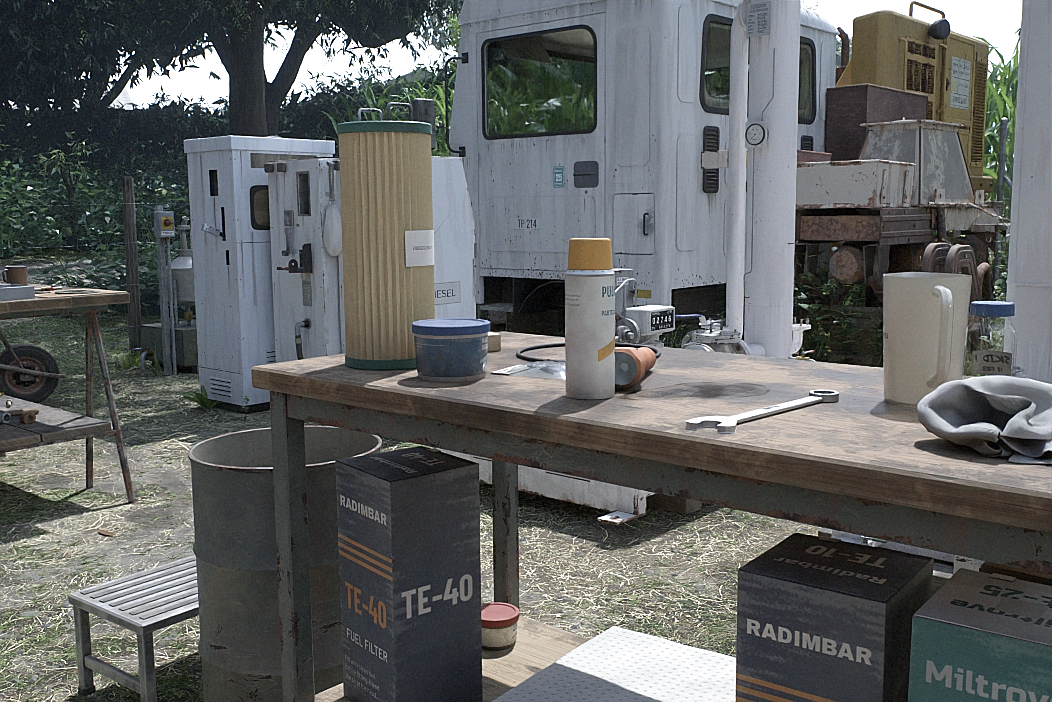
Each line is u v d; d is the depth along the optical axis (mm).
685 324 6633
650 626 2746
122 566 3250
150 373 7132
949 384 1069
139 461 4615
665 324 4288
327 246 5255
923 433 1133
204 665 2100
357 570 1691
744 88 5211
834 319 6736
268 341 5726
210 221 5664
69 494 4087
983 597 1093
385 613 1633
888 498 988
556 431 1255
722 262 6503
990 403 1048
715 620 2765
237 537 1981
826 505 1059
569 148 6404
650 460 1198
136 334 7563
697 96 6134
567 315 1354
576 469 1273
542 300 6932
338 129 1605
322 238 5302
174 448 4865
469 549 1693
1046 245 2906
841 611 1116
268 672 2005
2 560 3317
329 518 2005
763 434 1136
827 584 1133
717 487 1142
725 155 6012
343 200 1617
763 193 4921
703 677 1704
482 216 6950
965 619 1036
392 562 1605
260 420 5496
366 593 1676
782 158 4884
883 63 8784
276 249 5562
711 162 6077
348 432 2299
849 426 1173
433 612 1660
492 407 1322
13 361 5885
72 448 4885
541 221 6606
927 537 993
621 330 4059
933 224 6657
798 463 1047
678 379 1504
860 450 1057
